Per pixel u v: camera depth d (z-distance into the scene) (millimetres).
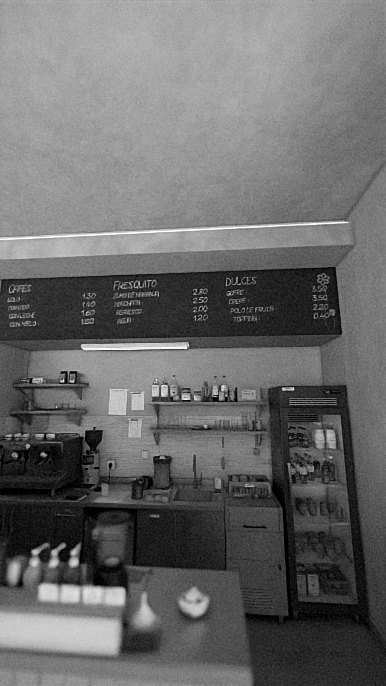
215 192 2404
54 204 2551
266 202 2524
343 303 2826
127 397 3570
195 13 1295
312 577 2631
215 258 2821
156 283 3136
